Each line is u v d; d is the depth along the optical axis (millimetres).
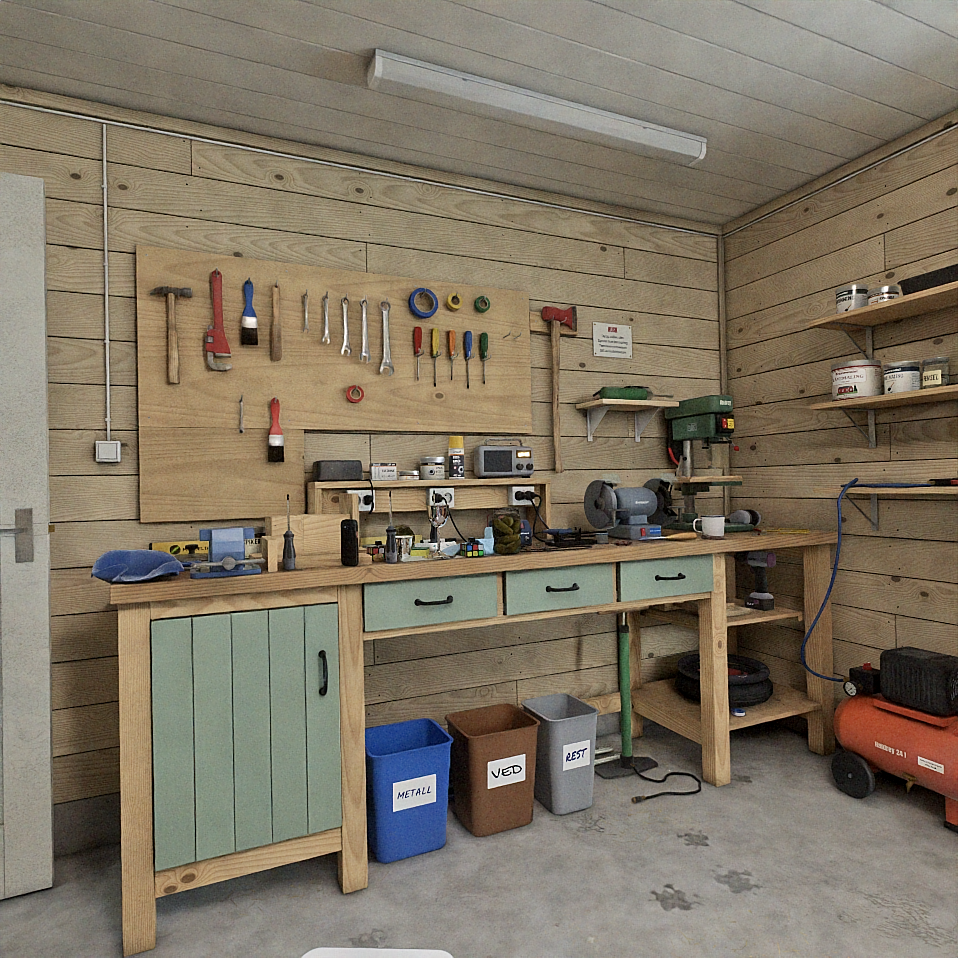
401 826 1891
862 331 2494
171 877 1572
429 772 1922
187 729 1575
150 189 2097
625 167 2522
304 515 2031
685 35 1782
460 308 2518
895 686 2115
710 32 1771
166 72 1891
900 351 2362
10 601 1760
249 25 1707
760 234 2931
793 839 1961
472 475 2558
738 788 2292
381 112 2116
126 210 2067
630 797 2243
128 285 2065
